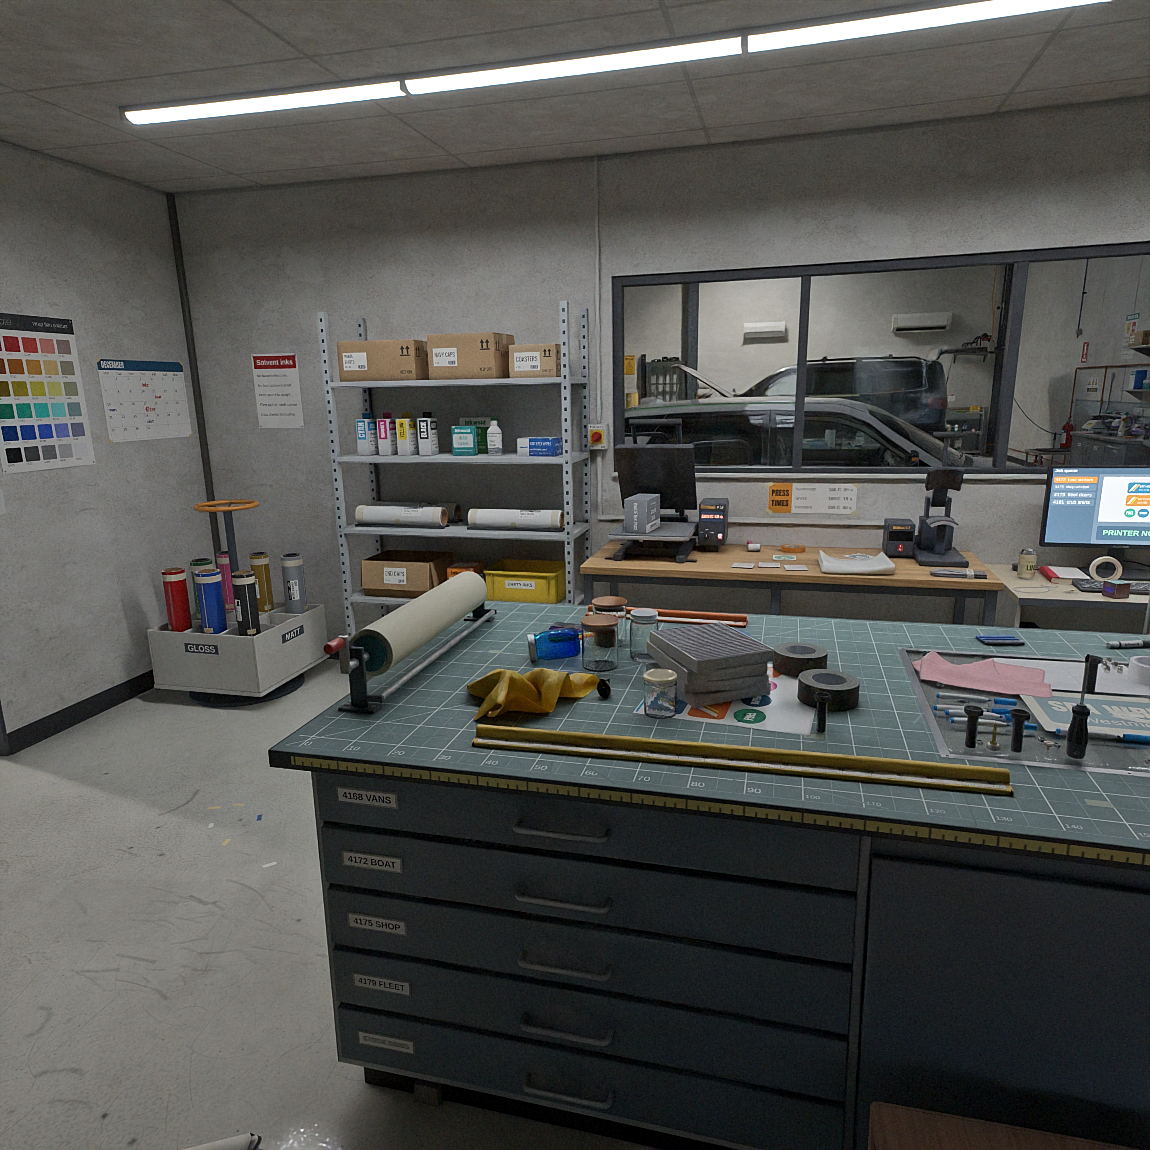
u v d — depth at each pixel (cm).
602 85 302.7
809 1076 154.2
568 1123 180.4
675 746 156.4
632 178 390.9
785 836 144.3
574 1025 165.7
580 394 421.3
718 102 323.7
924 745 160.5
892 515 395.2
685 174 384.5
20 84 297.5
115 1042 208.2
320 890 267.5
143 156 385.2
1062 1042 139.8
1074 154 344.5
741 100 322.2
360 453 426.1
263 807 321.7
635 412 669.8
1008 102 335.4
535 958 164.5
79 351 402.3
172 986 226.7
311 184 432.8
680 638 194.9
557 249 407.5
